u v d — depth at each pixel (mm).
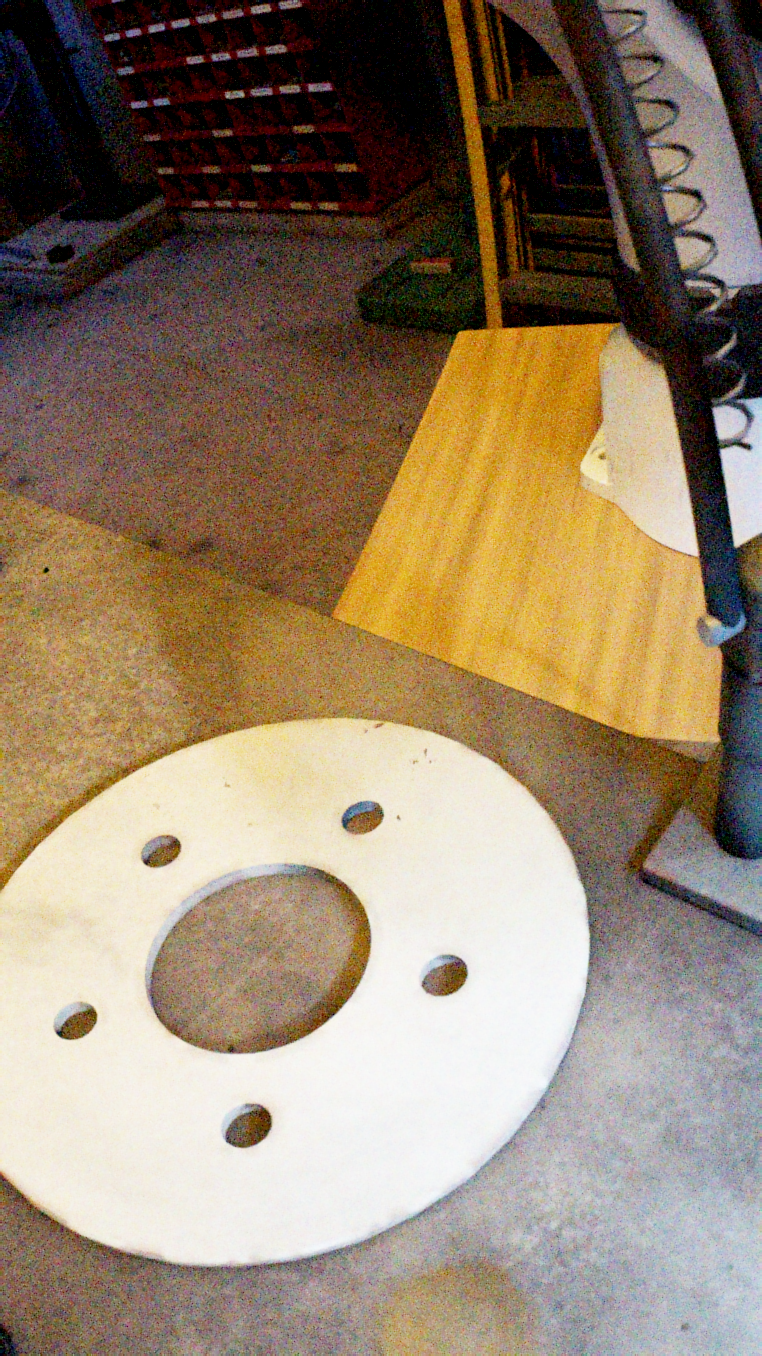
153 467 2210
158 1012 291
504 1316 171
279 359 2385
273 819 329
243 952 297
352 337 2333
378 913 281
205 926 311
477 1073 225
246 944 299
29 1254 235
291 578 1726
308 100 2736
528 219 1648
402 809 309
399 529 572
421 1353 172
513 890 266
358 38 2501
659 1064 205
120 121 3752
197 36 2837
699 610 421
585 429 569
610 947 240
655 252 171
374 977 264
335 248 2800
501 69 1554
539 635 460
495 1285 178
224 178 3184
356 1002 260
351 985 271
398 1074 235
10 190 3991
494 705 333
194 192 3268
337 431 2036
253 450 2106
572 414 586
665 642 418
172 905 317
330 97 2634
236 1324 198
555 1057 218
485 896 269
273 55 2636
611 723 399
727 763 224
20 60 3982
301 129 2683
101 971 305
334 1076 243
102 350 2829
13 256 3541
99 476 2270
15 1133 266
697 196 181
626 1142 193
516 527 529
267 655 405
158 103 3076
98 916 325
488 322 1710
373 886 290
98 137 3916
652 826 264
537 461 565
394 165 2665
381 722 343
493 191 1632
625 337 457
